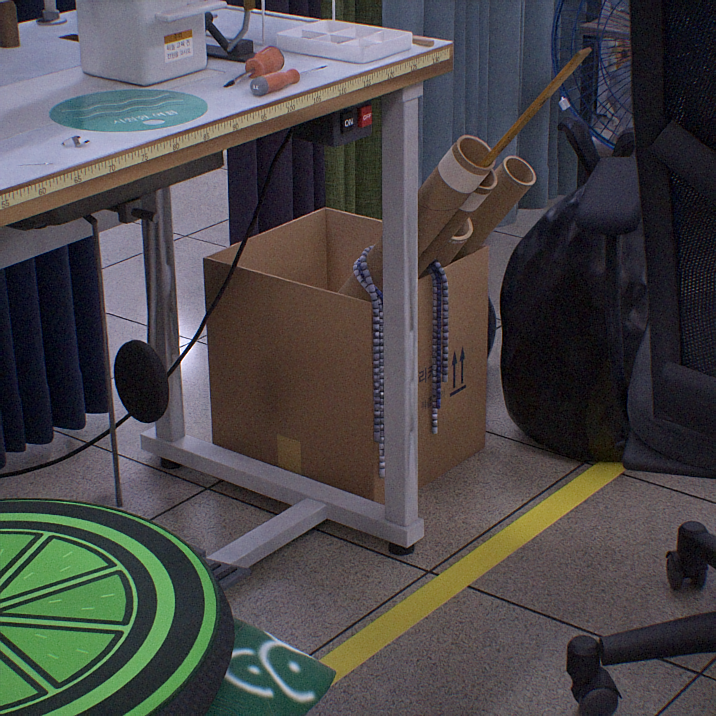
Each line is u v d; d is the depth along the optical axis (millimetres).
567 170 4029
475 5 3579
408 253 2346
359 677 2244
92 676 1268
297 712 1410
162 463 2811
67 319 2823
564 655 2284
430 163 3582
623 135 2631
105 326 2337
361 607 2403
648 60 1641
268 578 2480
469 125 3678
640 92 1662
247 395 2730
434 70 2266
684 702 2181
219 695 1359
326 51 2201
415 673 2250
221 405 2777
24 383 2817
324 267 2946
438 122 3550
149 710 1239
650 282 1785
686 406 1798
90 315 2879
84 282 2854
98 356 2911
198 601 1357
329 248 2932
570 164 4025
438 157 3580
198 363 3207
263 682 1387
